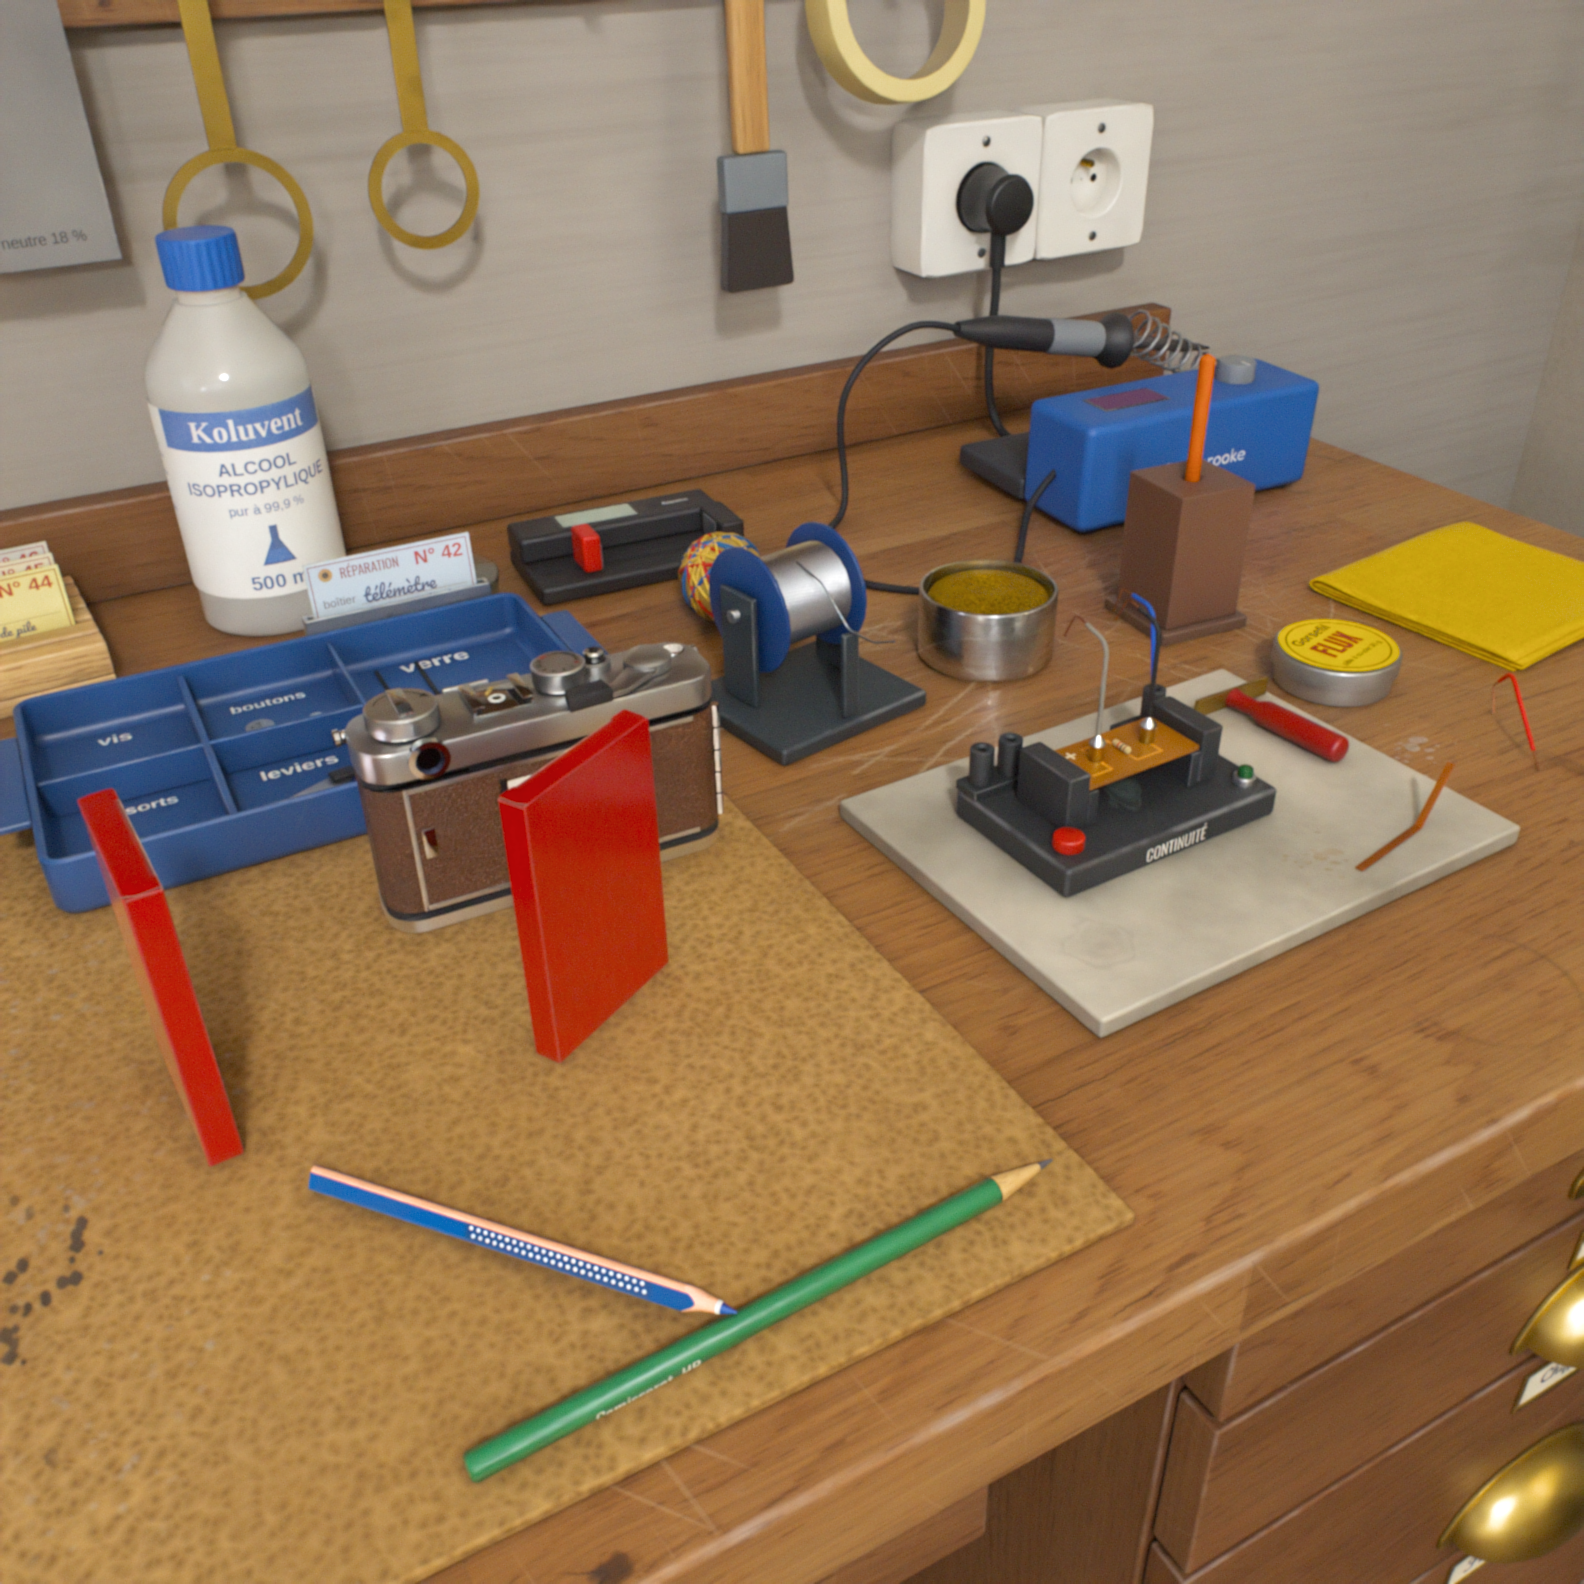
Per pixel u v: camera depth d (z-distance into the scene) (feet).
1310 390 2.663
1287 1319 1.540
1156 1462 1.711
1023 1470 2.044
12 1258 1.265
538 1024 1.443
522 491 2.714
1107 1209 1.288
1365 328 3.702
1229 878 1.678
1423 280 3.724
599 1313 1.205
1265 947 1.576
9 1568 1.033
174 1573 1.027
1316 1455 1.762
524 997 1.545
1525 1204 1.717
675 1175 1.331
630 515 2.510
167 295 2.340
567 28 2.448
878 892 1.712
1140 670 2.166
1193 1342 1.269
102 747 1.980
